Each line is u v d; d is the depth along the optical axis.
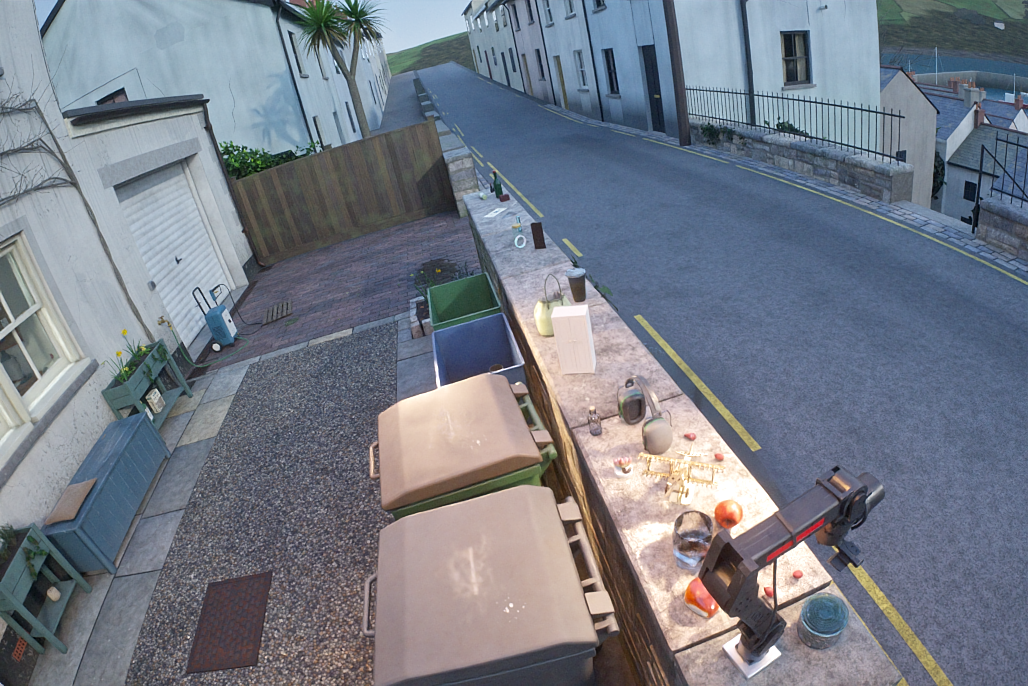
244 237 7.614
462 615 1.069
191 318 5.956
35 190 2.978
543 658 0.985
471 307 3.361
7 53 2.571
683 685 0.962
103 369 3.660
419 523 1.338
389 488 1.507
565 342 1.888
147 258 5.156
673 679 1.139
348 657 2.044
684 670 0.940
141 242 5.074
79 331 3.427
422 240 7.235
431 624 1.062
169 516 3.075
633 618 1.527
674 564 1.170
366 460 3.266
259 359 4.974
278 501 3.049
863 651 0.849
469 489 1.516
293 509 2.971
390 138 7.619
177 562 2.691
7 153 2.668
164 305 4.900
